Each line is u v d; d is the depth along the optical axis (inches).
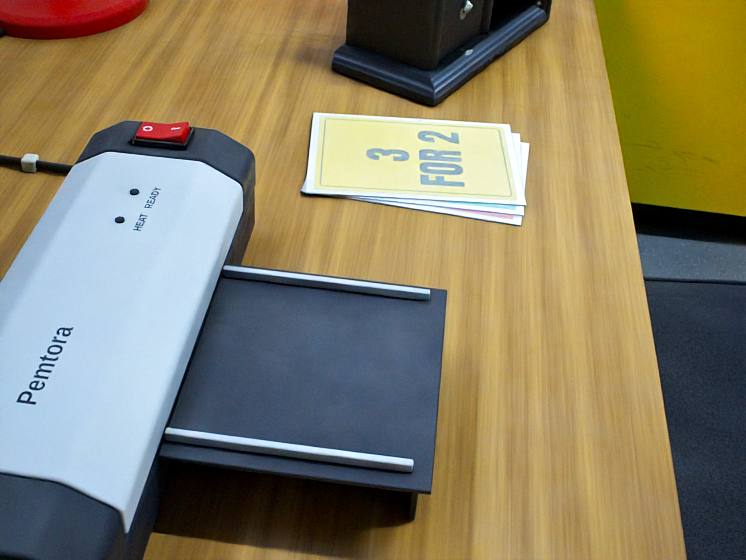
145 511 17.80
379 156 29.70
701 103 68.80
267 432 18.90
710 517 33.00
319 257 26.00
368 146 30.10
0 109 30.85
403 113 32.15
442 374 22.93
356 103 32.46
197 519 19.31
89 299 19.37
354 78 33.80
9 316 18.85
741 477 34.51
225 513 19.47
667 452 21.47
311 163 29.17
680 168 72.30
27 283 19.65
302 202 27.89
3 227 26.12
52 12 34.87
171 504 19.54
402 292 22.12
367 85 33.47
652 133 70.76
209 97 32.17
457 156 30.00
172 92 32.28
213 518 19.36
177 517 19.31
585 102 33.61
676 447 36.01
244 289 22.12
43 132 29.92
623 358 23.75
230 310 21.54
